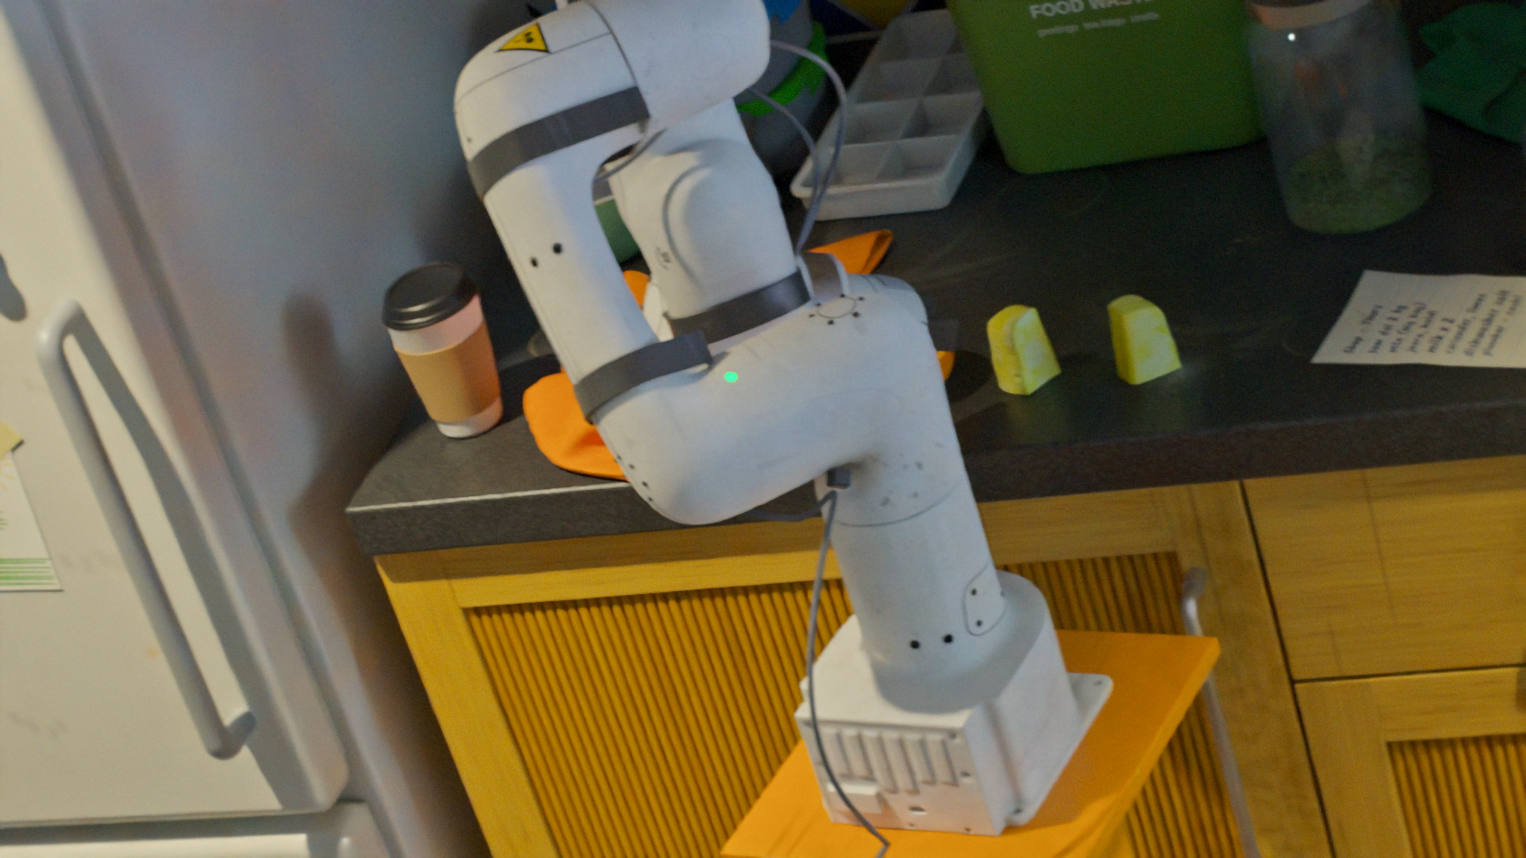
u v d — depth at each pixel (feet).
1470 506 7.065
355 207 8.363
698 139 6.618
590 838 8.243
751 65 6.270
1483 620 7.204
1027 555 7.439
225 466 7.802
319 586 8.057
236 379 7.800
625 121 6.153
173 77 7.660
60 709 8.095
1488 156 7.712
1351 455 7.033
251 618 7.800
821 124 8.746
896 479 6.225
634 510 7.615
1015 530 7.413
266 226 7.975
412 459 7.950
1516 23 8.186
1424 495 7.082
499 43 6.210
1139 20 7.933
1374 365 7.121
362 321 8.348
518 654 8.000
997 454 7.273
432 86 8.774
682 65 6.199
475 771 8.212
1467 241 7.429
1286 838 7.652
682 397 6.077
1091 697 6.626
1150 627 7.477
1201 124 8.053
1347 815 7.572
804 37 8.651
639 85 6.182
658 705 7.975
